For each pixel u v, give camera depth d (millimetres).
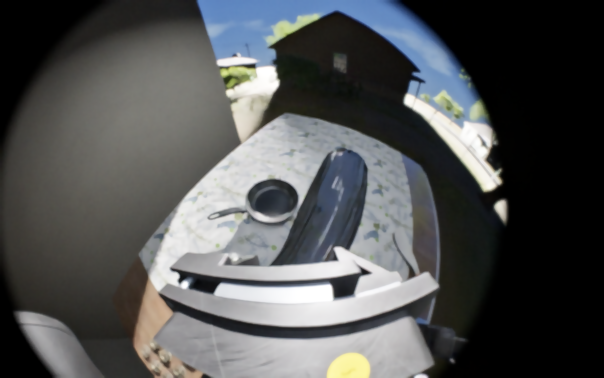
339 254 76
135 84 341
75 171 285
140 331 304
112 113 338
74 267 329
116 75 223
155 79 407
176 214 604
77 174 301
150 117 531
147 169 676
